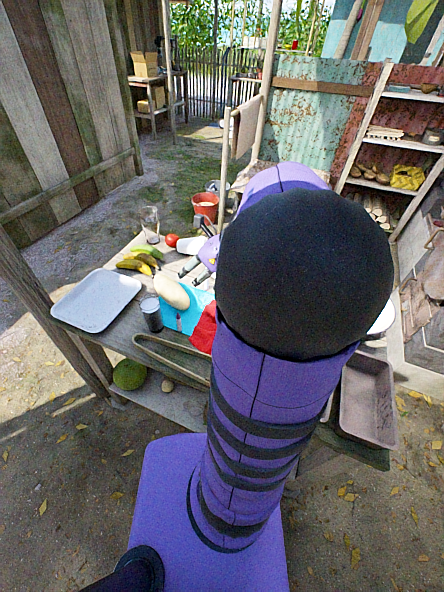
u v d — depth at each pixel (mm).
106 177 3093
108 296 958
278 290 112
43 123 2247
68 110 2410
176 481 523
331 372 143
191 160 4073
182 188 3412
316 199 119
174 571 439
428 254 1563
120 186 3397
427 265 1527
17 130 2083
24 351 1730
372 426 677
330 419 689
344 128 2548
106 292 972
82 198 2870
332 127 2580
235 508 259
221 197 2435
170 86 3920
